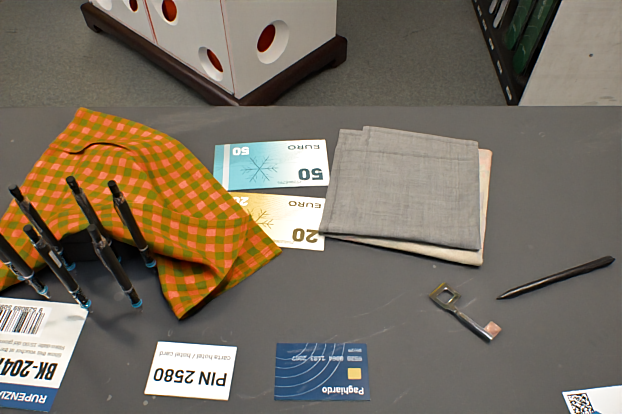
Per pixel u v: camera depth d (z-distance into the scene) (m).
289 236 0.565
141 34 2.077
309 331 0.498
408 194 0.590
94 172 0.585
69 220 0.505
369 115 0.685
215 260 0.545
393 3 2.435
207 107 0.699
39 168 0.631
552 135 0.658
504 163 0.630
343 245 0.559
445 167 0.615
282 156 0.639
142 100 2.029
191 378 0.470
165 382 0.468
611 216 0.578
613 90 1.799
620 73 1.741
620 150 0.641
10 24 2.367
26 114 0.695
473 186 0.590
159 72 2.136
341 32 2.295
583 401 0.454
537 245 0.556
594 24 1.595
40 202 0.600
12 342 0.493
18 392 0.465
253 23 1.681
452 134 0.662
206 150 0.649
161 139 0.645
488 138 0.656
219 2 1.560
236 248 0.544
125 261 0.550
